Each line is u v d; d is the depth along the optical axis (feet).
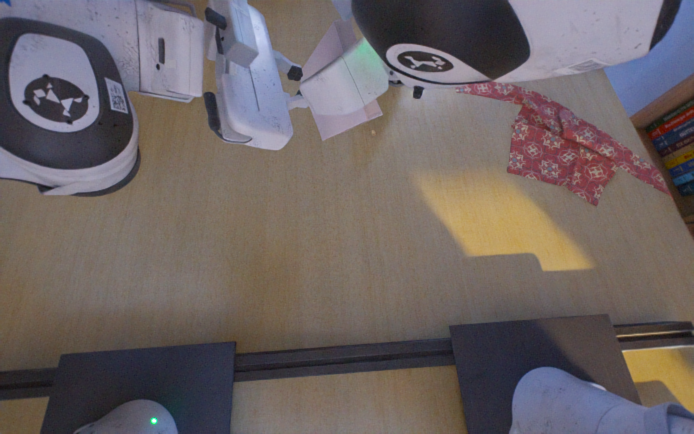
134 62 0.826
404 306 1.787
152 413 1.386
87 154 0.712
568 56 0.519
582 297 1.818
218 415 1.441
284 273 1.853
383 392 1.615
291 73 1.280
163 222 1.972
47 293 1.792
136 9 0.805
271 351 1.644
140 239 1.926
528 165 2.163
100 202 2.022
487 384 1.504
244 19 0.898
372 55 0.909
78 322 1.732
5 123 0.617
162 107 2.335
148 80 0.881
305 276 1.848
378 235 1.955
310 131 2.264
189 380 1.495
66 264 1.859
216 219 1.984
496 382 1.507
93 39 0.727
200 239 1.931
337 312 1.769
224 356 1.538
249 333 1.720
